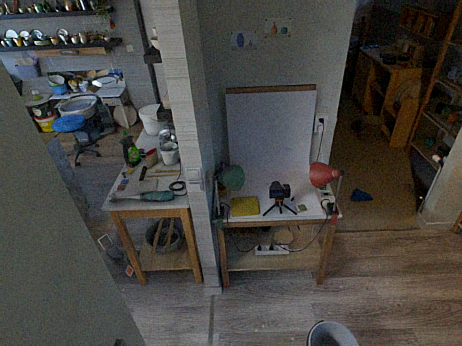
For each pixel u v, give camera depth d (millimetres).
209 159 1864
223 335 1956
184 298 2181
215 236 2049
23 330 278
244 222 1826
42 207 311
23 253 282
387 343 1871
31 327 289
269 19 1599
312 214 1770
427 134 3578
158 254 2271
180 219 2564
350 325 1971
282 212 1795
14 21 3772
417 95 3484
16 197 276
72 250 361
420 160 3441
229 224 1836
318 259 2147
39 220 305
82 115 3819
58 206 337
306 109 1879
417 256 2383
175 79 1239
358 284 2208
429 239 2515
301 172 2099
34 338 292
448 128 2899
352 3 1555
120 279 2336
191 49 1326
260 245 2274
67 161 2483
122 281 2321
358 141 3841
